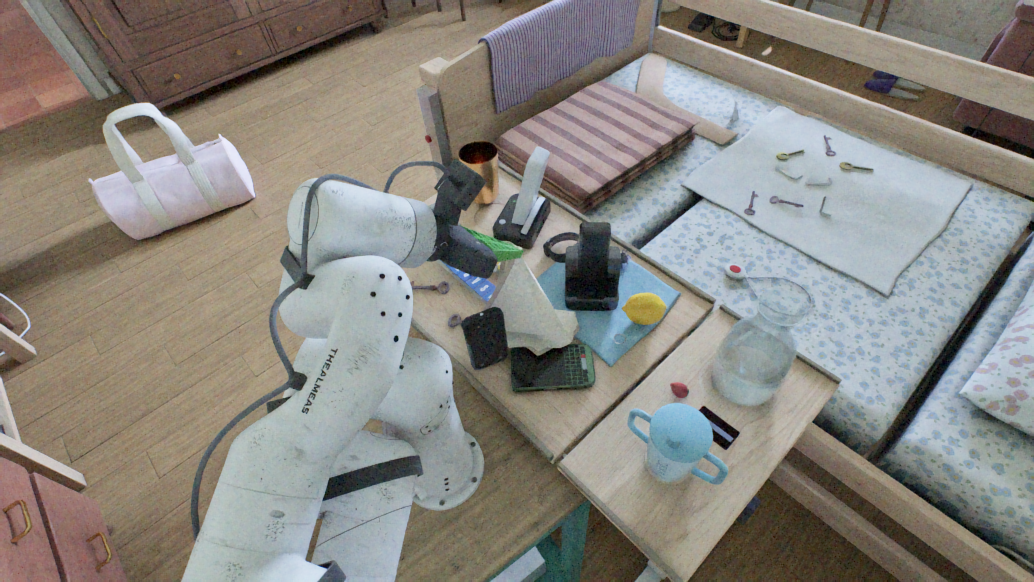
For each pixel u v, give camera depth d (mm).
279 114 2799
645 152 1410
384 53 3170
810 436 1039
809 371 809
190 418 1675
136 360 1832
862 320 1123
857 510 1390
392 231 511
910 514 956
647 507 695
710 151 1516
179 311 1962
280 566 390
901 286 1173
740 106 1652
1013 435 947
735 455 733
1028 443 937
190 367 1800
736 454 733
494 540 722
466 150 1048
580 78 1786
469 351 794
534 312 792
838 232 1283
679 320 883
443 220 586
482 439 816
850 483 1030
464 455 717
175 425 1662
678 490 707
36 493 1199
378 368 433
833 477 1447
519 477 775
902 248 1237
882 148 1476
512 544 717
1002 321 1102
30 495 1157
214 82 2816
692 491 705
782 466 1172
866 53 1455
